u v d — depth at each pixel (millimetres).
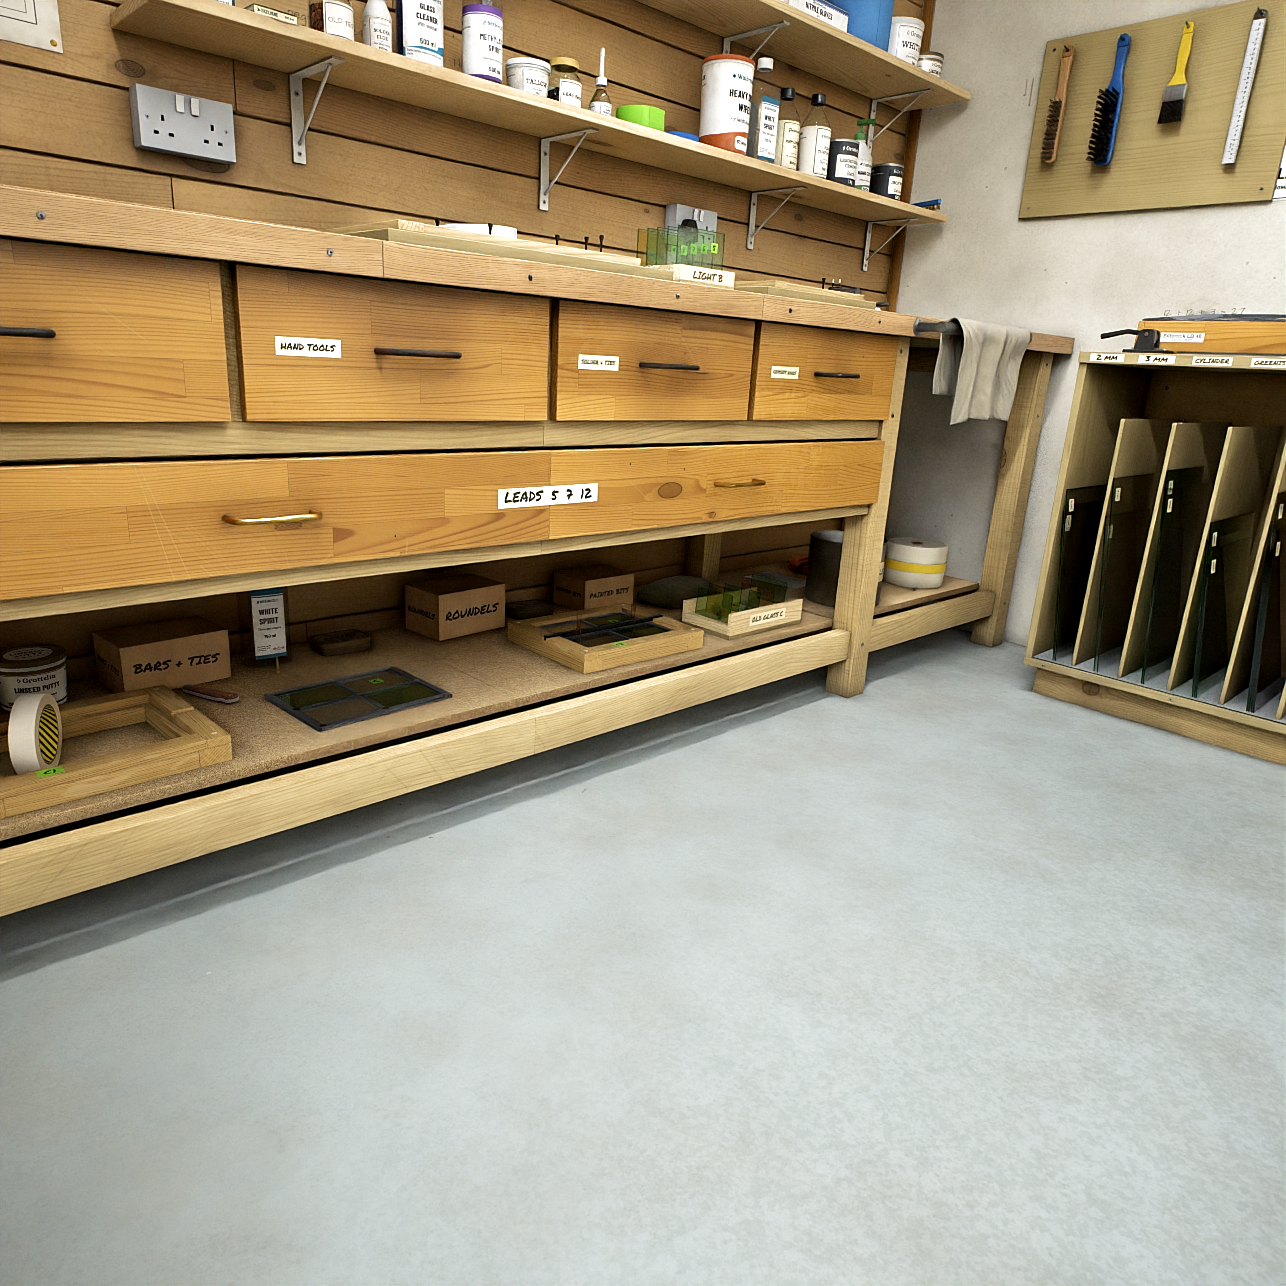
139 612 1648
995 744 2033
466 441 1355
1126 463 2183
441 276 1207
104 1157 893
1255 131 2175
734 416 1713
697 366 1562
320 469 1193
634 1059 1056
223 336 1073
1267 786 1892
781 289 1710
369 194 1742
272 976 1161
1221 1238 873
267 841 1475
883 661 2581
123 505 1045
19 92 1354
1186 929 1372
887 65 2367
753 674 1999
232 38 1424
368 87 1651
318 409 1171
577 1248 828
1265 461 2202
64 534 1012
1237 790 1865
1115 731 2150
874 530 2161
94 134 1428
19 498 975
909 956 1272
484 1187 883
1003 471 2659
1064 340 2500
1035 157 2541
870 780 1818
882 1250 842
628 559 2455
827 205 2564
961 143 2701
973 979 1230
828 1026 1127
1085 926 1365
